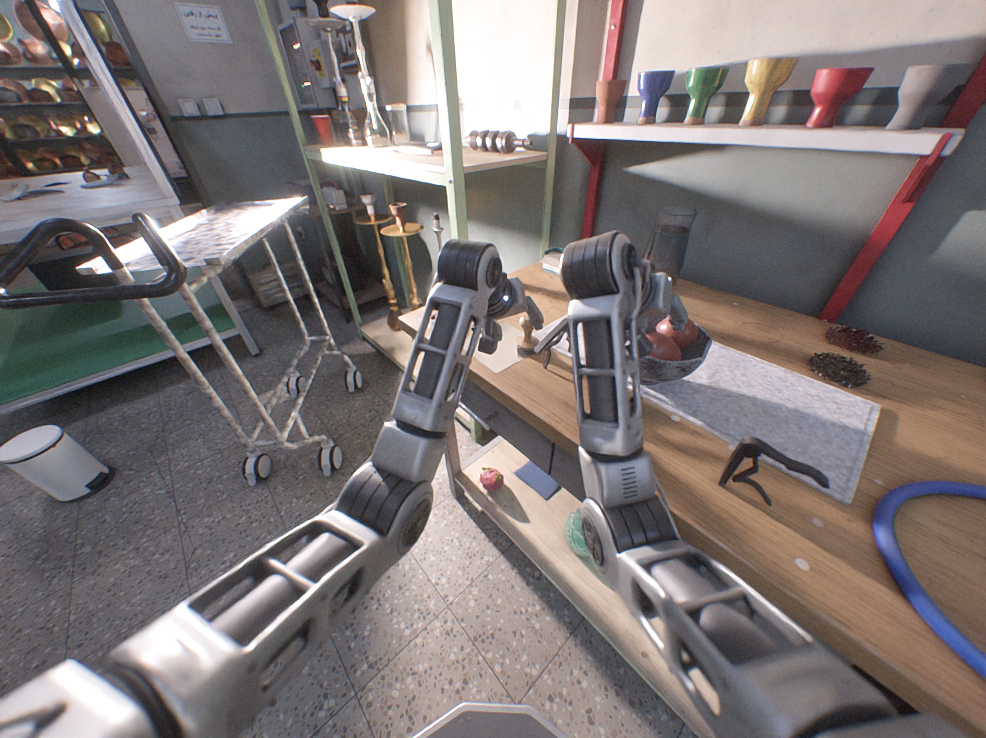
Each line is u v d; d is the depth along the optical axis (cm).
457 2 113.0
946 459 46.9
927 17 52.6
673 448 49.9
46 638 99.4
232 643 21.5
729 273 88.5
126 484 141.1
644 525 36.2
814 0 60.0
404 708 86.1
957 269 61.1
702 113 71.6
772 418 53.2
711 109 77.0
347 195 241.0
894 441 49.6
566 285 37.0
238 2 192.6
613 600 89.8
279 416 170.3
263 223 116.0
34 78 471.6
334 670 92.4
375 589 107.8
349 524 34.2
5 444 123.6
